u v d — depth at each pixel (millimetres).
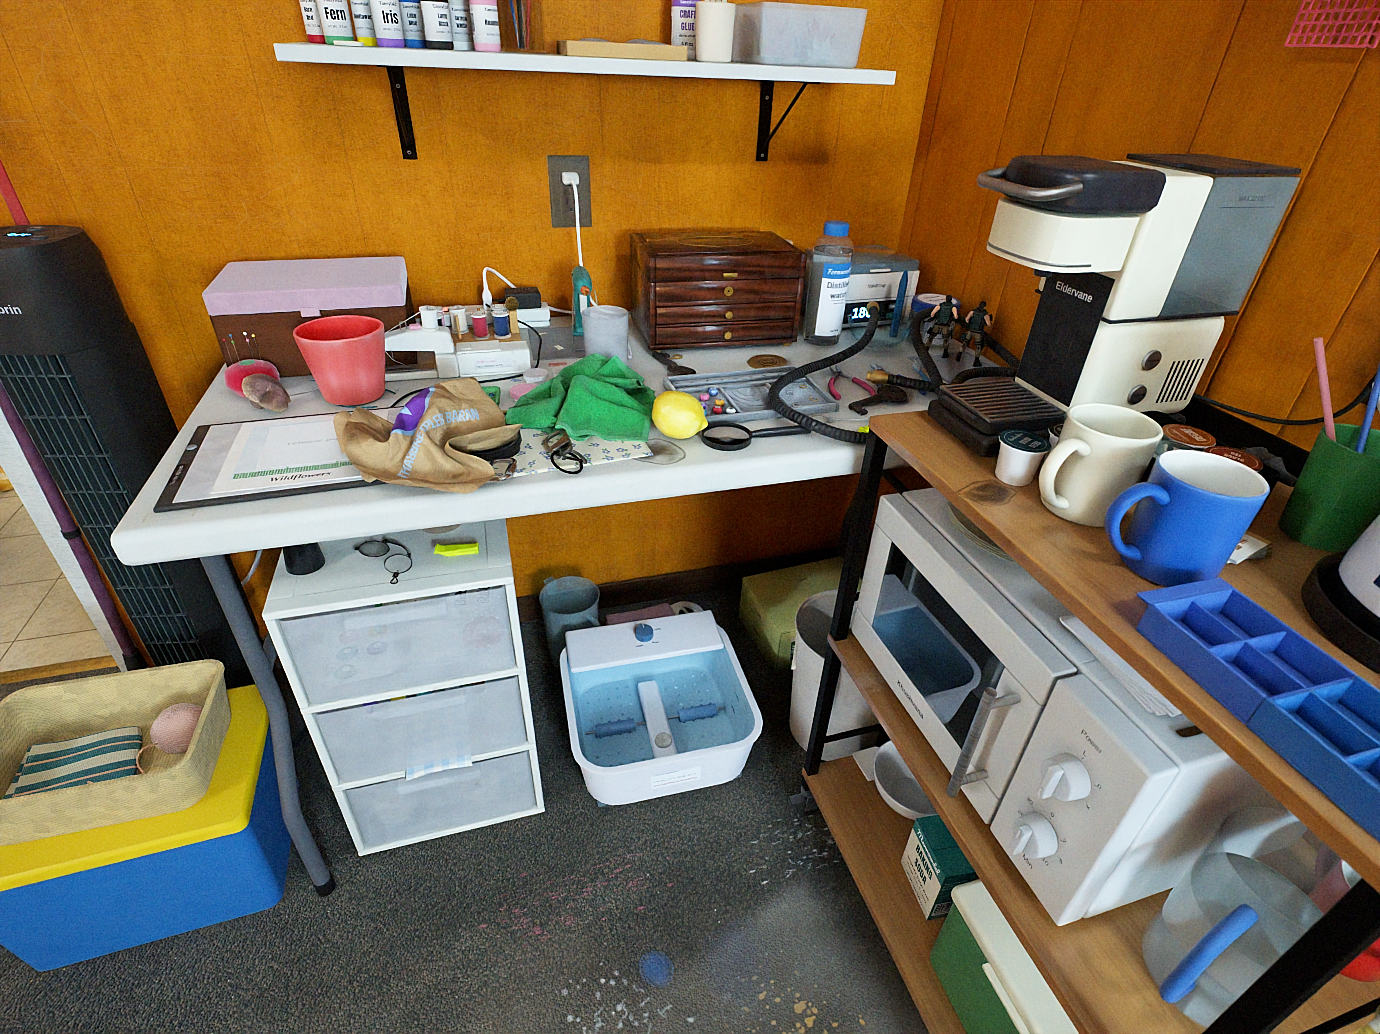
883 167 1351
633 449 879
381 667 1044
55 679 1476
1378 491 605
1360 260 699
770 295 1153
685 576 1753
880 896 1046
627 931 1103
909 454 784
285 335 989
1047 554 627
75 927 987
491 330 1188
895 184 1377
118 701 1067
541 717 1446
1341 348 725
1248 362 815
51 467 995
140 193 1040
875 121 1300
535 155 1165
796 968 1069
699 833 1247
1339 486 618
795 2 1157
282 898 1123
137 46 954
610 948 1082
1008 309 1172
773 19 1161
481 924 1103
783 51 1054
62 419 960
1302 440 771
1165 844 651
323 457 818
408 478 744
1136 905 729
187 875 1001
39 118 964
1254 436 790
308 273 1029
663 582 1742
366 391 944
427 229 1177
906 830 1137
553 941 1087
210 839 975
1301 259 749
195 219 1076
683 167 1244
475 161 1145
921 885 1027
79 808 917
